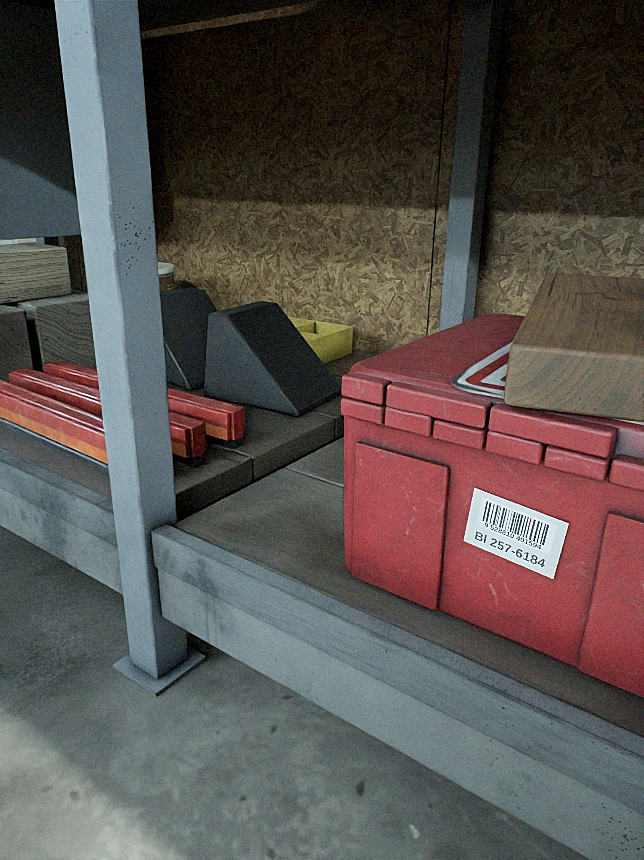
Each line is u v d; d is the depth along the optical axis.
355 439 0.578
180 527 0.721
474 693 0.501
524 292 1.240
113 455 0.688
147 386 0.657
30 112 1.364
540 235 1.193
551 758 0.476
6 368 1.136
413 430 0.519
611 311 0.558
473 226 1.188
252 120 1.499
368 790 0.641
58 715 0.725
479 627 0.563
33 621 0.877
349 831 0.600
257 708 0.738
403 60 1.251
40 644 0.834
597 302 0.599
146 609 0.738
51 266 1.241
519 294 1.247
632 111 1.053
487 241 1.255
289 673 0.636
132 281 0.614
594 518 0.469
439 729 0.538
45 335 1.198
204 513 0.751
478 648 0.541
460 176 1.169
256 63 1.449
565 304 0.587
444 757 0.544
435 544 0.553
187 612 0.712
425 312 1.377
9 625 0.868
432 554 0.558
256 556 0.668
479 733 0.514
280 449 0.952
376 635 0.547
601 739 0.448
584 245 1.154
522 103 1.147
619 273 1.133
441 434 0.505
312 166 1.439
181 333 1.217
